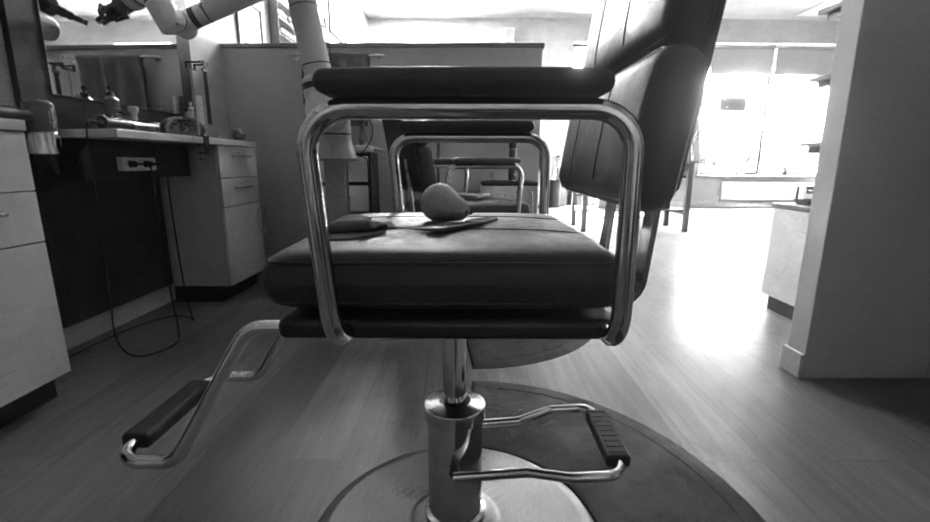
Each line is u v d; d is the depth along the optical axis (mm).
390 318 586
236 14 3135
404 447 1214
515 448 1196
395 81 442
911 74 1381
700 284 2852
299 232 3223
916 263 1509
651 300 2518
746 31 7270
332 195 2223
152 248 2290
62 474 1096
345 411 1389
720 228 5317
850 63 1389
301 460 1158
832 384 1557
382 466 1108
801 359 1586
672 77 516
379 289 559
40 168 1593
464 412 819
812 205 1549
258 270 2755
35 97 1656
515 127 998
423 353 1814
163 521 956
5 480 1072
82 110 1863
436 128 1000
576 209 5333
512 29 7114
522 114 466
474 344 1882
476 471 798
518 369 1675
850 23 1388
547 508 959
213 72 2880
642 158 474
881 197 1463
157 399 1452
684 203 4991
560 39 7316
